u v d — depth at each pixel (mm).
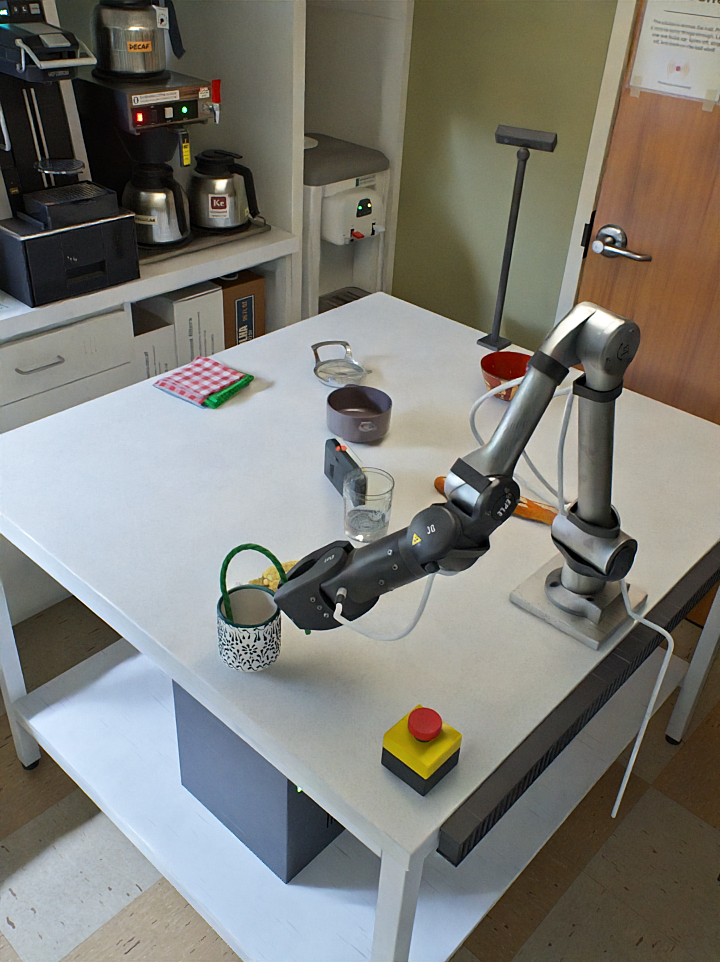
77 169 1873
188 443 1650
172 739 1825
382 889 1075
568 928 1781
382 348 2030
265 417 1744
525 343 2564
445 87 2424
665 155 2083
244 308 2452
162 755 1791
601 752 1858
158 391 1807
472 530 1029
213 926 1550
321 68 2662
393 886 1053
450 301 2698
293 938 1501
